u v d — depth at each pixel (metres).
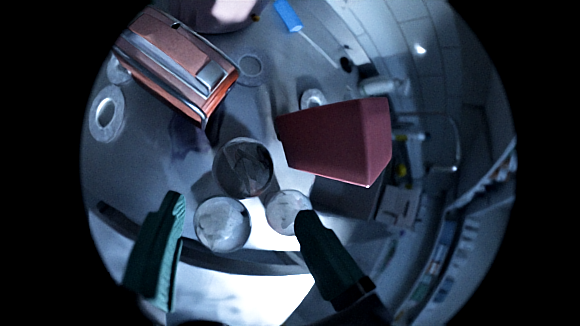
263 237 0.262
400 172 0.766
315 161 0.158
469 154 0.391
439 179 0.866
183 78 0.071
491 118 0.146
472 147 0.347
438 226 1.119
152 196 0.135
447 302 0.462
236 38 0.179
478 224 0.608
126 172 0.104
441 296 0.536
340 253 0.076
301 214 0.115
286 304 0.291
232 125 0.207
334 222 0.409
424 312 0.557
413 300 0.790
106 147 0.075
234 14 0.118
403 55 0.279
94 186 0.056
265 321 0.248
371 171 0.113
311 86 0.296
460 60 0.153
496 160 0.132
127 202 0.104
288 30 0.237
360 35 0.292
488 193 0.349
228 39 0.171
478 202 0.493
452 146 0.475
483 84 0.137
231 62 0.092
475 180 0.286
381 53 0.318
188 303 0.129
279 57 0.237
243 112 0.215
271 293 0.252
